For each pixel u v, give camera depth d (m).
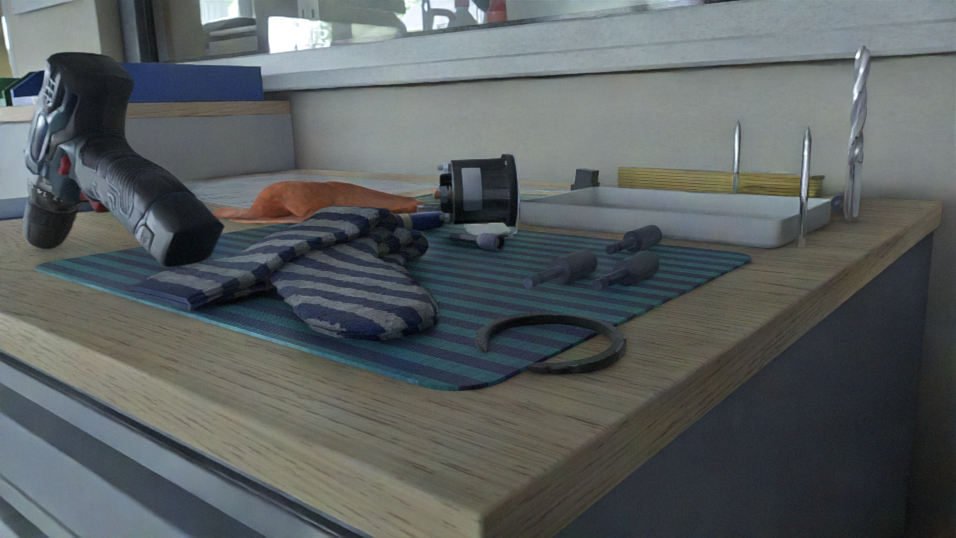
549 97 1.069
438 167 0.624
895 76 0.788
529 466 0.229
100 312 0.424
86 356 0.359
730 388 0.342
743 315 0.383
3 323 0.429
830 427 0.521
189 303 0.405
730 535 0.381
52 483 0.449
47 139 0.555
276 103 1.424
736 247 0.558
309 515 0.282
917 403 0.832
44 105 0.548
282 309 0.412
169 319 0.405
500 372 0.305
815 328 0.462
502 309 0.399
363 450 0.243
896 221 0.653
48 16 2.068
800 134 0.860
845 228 0.626
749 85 0.887
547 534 0.231
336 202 0.739
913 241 0.661
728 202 0.702
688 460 0.326
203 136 1.316
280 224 0.722
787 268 0.485
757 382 0.387
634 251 0.538
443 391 0.292
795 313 0.408
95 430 0.390
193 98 1.307
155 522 0.362
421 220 0.644
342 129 1.367
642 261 0.446
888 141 0.804
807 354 0.454
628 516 0.285
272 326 0.380
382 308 0.355
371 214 0.511
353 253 0.476
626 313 0.385
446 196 0.613
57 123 0.547
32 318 0.415
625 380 0.298
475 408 0.275
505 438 0.249
